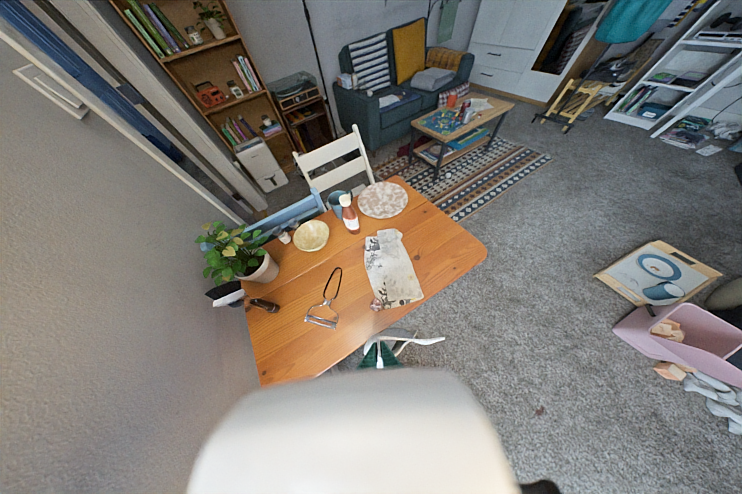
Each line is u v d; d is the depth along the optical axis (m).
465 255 0.545
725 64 1.306
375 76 1.808
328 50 1.767
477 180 1.670
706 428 0.758
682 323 0.871
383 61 1.775
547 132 1.887
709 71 1.506
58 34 0.775
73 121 0.402
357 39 1.820
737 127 1.480
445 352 1.025
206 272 0.433
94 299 0.270
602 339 0.956
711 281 0.983
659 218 1.247
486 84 2.459
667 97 1.709
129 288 0.320
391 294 0.513
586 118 1.871
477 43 2.314
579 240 1.248
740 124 1.525
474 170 1.744
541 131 1.909
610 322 0.988
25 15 1.880
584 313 1.026
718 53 1.447
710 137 1.547
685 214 1.236
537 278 1.159
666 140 1.587
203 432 0.302
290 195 1.957
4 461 0.158
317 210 0.720
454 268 0.529
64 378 0.209
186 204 0.616
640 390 0.841
